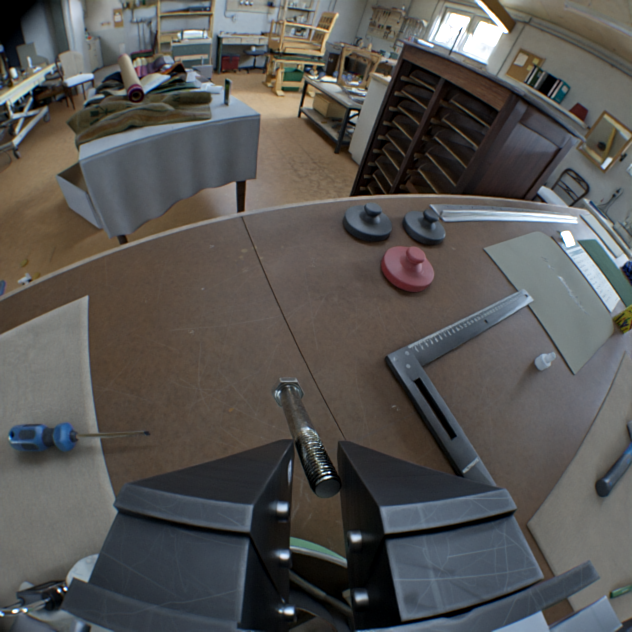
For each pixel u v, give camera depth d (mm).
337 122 2530
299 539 234
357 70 4635
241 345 327
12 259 934
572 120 2188
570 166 2507
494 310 488
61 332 244
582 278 734
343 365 356
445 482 55
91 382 238
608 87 1623
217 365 306
